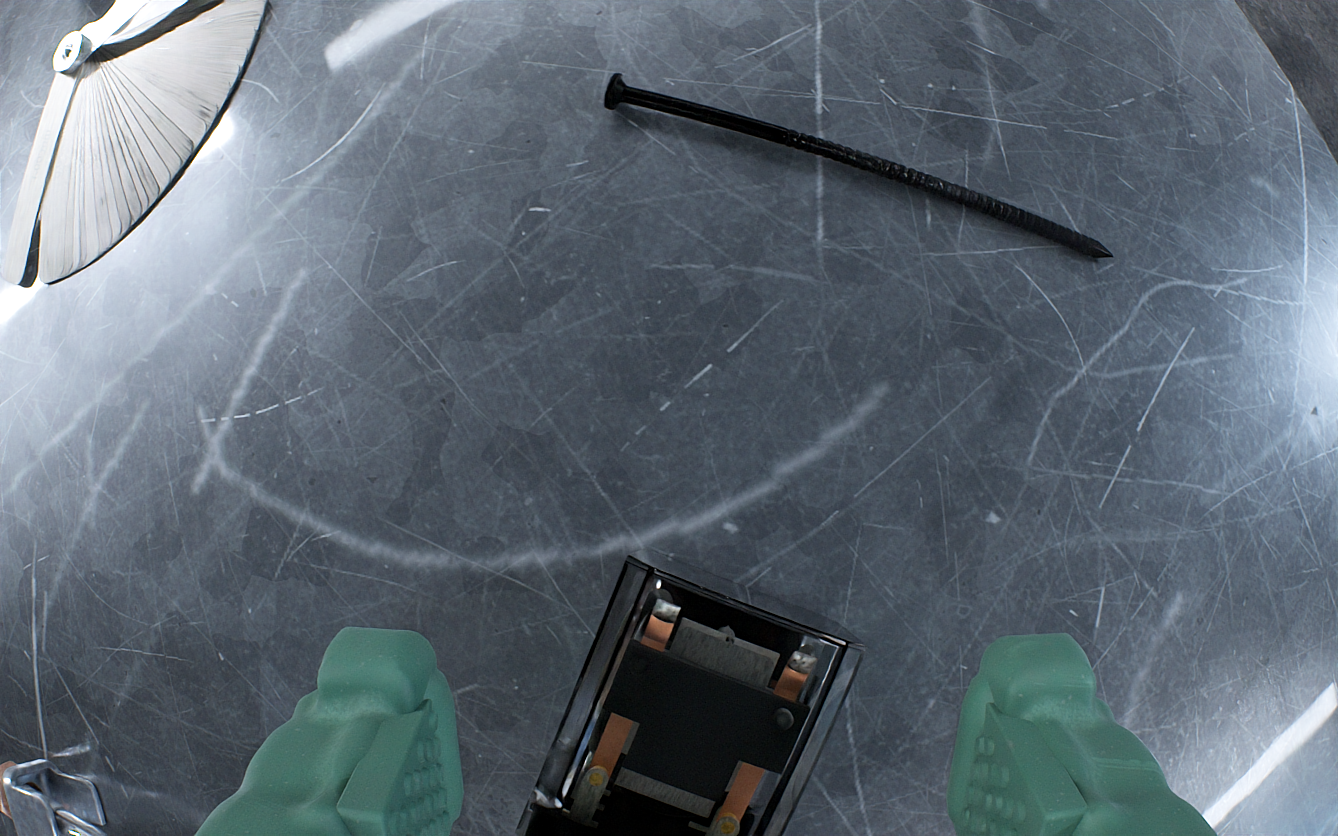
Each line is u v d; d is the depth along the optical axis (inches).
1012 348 5.85
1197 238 5.93
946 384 5.83
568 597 5.71
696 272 6.06
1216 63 6.23
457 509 5.85
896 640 5.54
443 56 6.53
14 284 6.49
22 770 4.95
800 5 6.44
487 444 5.92
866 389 5.86
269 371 6.11
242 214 6.38
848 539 5.68
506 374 6.00
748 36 6.40
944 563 5.61
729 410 5.88
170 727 5.63
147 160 6.47
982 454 5.73
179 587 5.84
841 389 5.87
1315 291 5.78
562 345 6.02
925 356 5.88
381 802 2.68
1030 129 6.16
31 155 6.37
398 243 6.23
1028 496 5.66
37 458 6.12
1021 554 5.59
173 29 6.68
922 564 5.62
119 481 6.03
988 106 6.21
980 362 5.85
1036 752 3.07
